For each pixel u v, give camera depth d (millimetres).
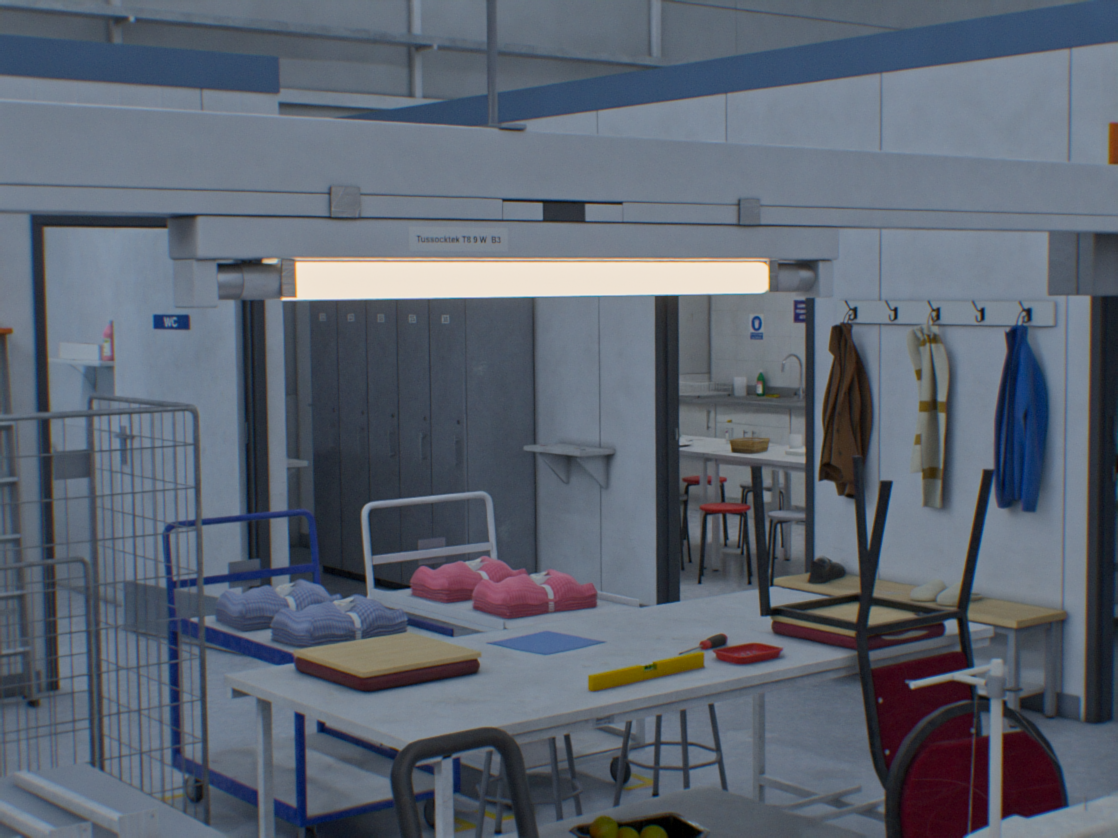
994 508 7438
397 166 1285
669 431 9094
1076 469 7102
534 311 9889
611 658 4706
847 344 7918
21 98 7623
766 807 5267
